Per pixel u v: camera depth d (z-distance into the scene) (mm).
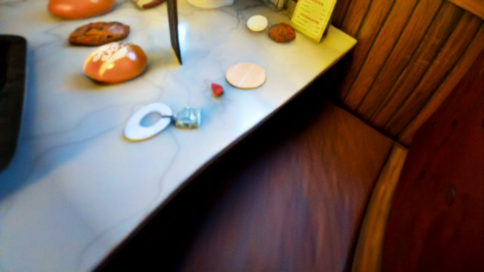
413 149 522
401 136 734
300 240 387
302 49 594
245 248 361
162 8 521
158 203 220
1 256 194
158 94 320
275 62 515
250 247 363
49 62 316
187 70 392
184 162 252
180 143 270
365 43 731
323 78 864
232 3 668
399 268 290
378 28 696
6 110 243
